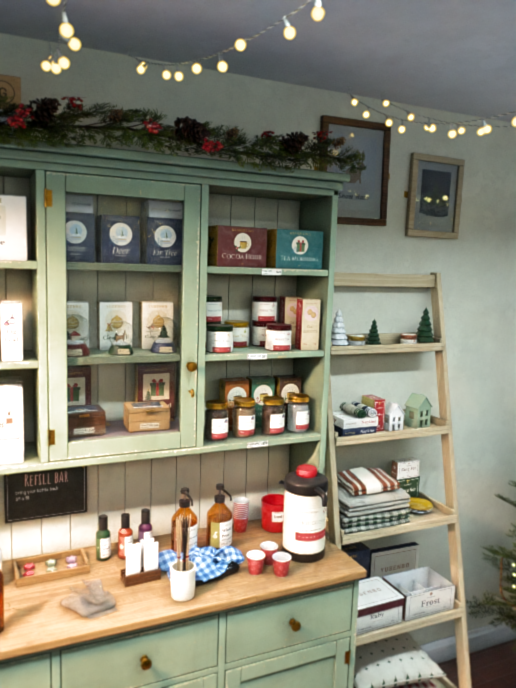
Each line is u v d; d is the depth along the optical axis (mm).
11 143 1514
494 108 2337
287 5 1464
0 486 1857
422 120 2360
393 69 1915
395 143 2322
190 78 1958
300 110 2137
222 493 2184
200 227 1791
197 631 1706
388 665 2265
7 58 1731
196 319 1820
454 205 2470
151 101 1916
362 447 2455
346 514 2183
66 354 1674
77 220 1709
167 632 1667
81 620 1598
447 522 2336
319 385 2068
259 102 2068
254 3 1460
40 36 1731
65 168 1607
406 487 2474
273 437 2009
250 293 2123
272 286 2155
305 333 2016
